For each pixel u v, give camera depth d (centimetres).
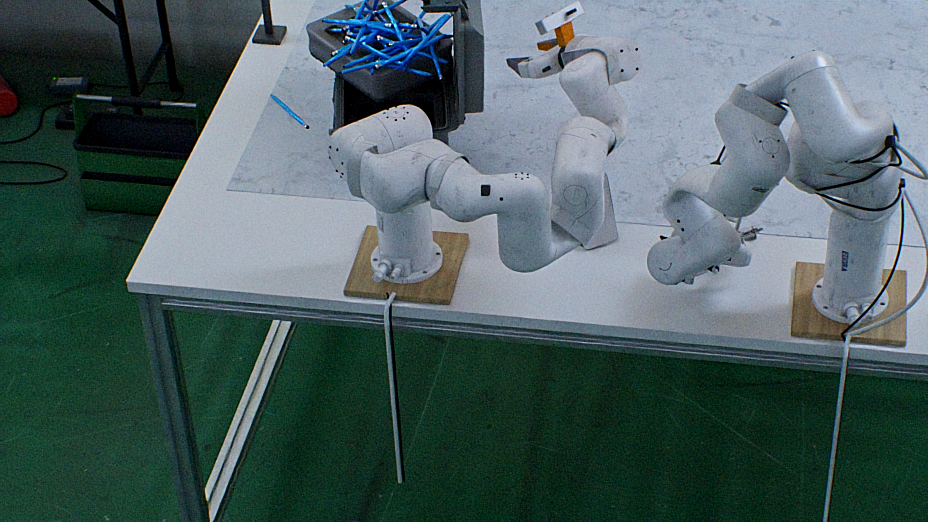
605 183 321.7
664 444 413.8
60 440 421.7
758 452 410.9
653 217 331.9
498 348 441.0
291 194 341.2
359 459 413.5
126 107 527.2
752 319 309.6
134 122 492.7
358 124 300.9
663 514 397.3
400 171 291.5
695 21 383.0
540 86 366.2
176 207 339.7
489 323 314.4
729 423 418.3
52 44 547.6
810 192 292.4
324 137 355.1
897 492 400.0
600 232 324.9
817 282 312.9
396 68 334.6
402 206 293.3
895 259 296.2
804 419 418.5
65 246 477.9
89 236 480.8
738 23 381.8
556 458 411.6
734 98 270.6
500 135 353.6
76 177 501.5
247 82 371.6
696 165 343.7
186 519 362.7
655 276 297.1
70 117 516.6
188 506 361.6
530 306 314.3
